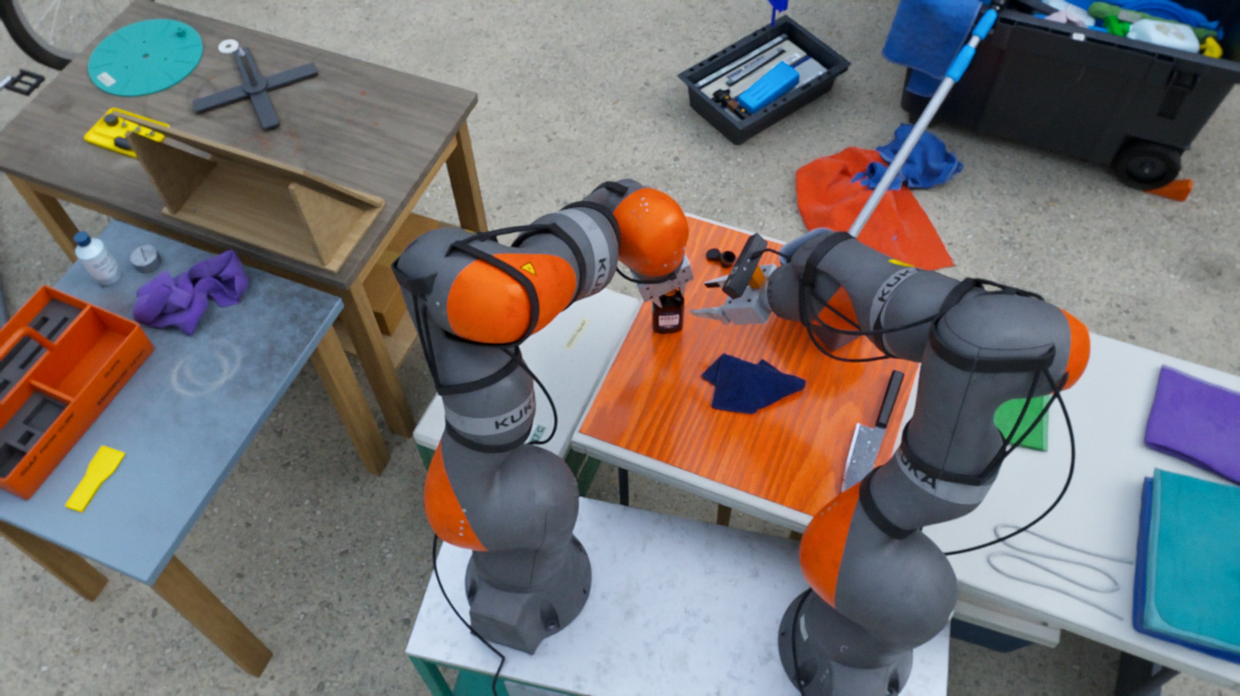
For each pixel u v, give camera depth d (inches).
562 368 96.81
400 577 101.68
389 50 144.33
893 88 137.10
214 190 90.59
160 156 85.29
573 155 132.21
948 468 54.46
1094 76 116.45
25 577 102.90
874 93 136.69
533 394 59.25
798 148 131.66
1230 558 67.82
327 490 107.15
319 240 83.30
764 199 127.14
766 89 130.45
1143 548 69.56
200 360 82.27
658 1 148.32
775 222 125.07
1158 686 75.92
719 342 80.57
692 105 135.34
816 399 77.48
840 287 64.47
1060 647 95.92
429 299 52.90
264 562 102.99
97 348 83.03
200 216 88.97
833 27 144.10
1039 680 94.34
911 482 56.06
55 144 94.99
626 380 78.92
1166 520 69.41
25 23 120.81
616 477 106.94
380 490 106.96
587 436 76.52
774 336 80.72
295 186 77.77
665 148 132.38
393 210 89.31
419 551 103.12
